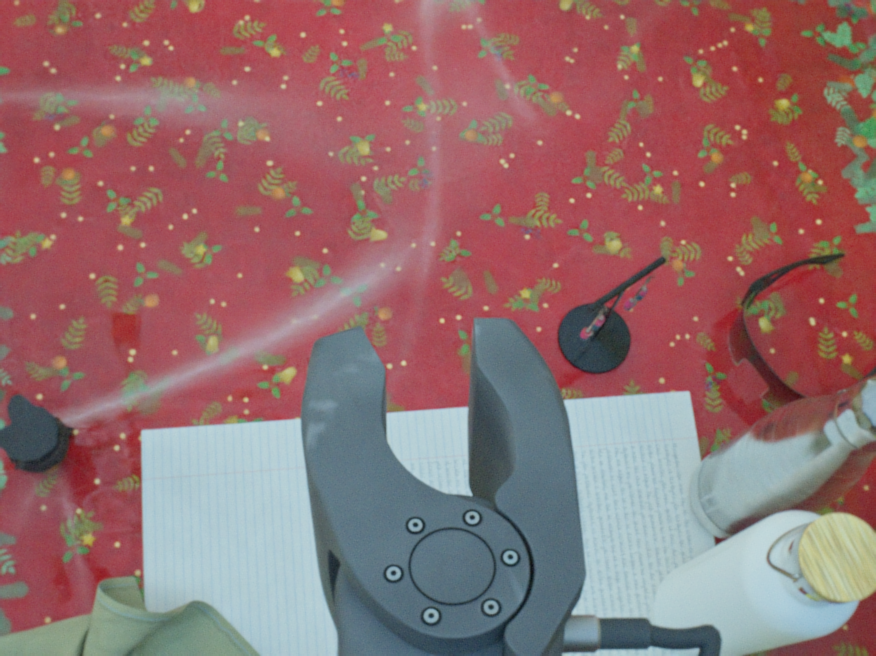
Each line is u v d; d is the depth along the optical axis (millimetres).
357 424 347
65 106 952
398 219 944
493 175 966
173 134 952
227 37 987
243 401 883
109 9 986
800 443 709
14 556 831
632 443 899
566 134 985
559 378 912
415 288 926
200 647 819
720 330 937
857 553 617
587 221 959
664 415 909
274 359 897
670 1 1039
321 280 921
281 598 837
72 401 872
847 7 1055
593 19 1026
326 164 955
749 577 662
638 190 973
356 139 965
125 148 944
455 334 916
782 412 741
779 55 1031
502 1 1023
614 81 1006
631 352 925
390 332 912
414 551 319
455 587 312
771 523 672
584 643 332
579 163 976
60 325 890
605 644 333
